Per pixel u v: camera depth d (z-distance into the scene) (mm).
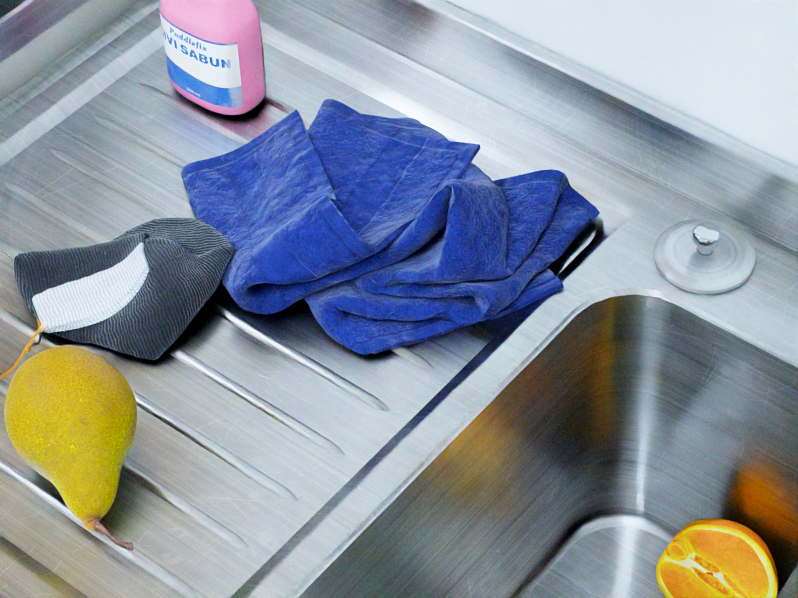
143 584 1191
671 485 1444
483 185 1323
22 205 1416
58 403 1193
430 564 1306
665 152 1385
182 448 1262
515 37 1428
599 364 1379
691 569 1405
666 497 1455
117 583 1192
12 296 1355
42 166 1444
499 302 1315
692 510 1444
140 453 1260
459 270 1303
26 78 1506
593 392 1395
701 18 1313
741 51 1307
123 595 1186
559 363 1339
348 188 1377
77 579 1194
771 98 1315
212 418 1278
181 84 1476
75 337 1324
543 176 1381
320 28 1535
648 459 1441
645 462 1445
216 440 1266
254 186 1400
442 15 1451
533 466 1374
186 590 1185
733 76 1325
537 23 1417
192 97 1477
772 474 1367
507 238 1346
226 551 1206
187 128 1469
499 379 1288
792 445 1338
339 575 1210
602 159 1428
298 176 1374
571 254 1373
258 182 1400
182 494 1237
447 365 1305
